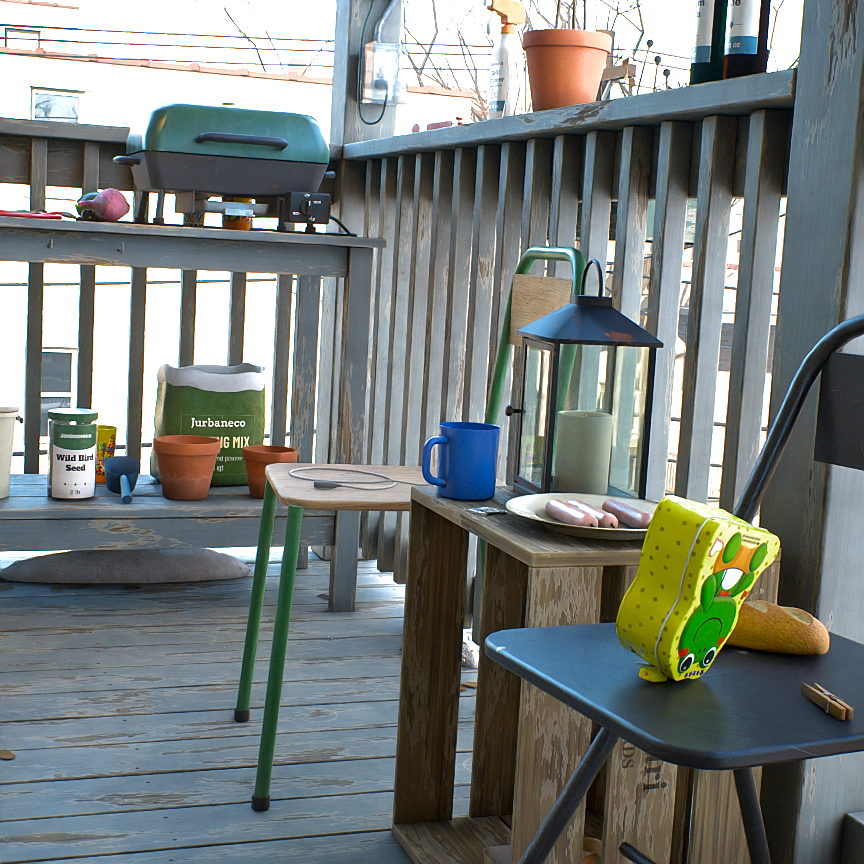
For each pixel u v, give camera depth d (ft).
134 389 11.623
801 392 5.085
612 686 4.129
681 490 6.740
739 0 6.390
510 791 6.822
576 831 5.408
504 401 8.986
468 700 8.721
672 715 3.897
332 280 12.081
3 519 9.756
